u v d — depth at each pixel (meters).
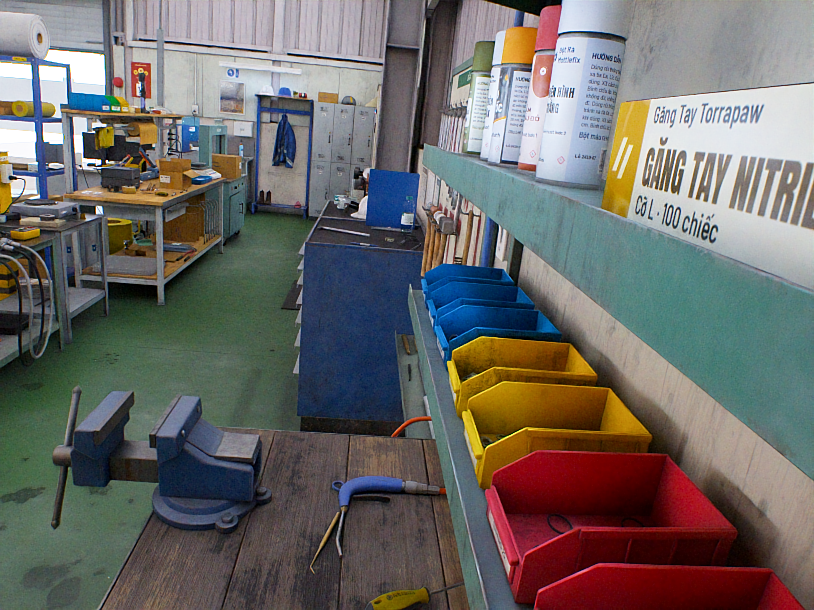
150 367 3.447
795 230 0.192
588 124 0.527
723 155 0.240
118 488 2.338
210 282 5.251
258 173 9.109
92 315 4.161
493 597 0.433
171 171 4.930
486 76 0.980
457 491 0.545
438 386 0.786
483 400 0.645
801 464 0.133
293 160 9.008
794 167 0.195
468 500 0.547
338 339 2.787
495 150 0.789
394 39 3.985
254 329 4.232
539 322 0.915
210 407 3.064
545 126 0.555
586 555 0.415
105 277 4.093
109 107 4.210
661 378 0.621
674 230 0.278
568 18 0.515
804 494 0.408
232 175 6.658
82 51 8.330
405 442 1.335
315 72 8.677
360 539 1.005
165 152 6.078
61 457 1.011
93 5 8.182
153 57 8.460
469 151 1.024
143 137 4.995
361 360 2.829
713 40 0.565
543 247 0.344
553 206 0.331
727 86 0.538
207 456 1.004
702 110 0.261
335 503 1.094
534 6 1.084
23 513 2.127
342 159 8.659
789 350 0.141
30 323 2.754
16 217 3.545
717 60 0.557
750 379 0.154
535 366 0.792
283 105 8.793
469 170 0.615
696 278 0.184
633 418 0.587
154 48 8.432
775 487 0.438
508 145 0.775
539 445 0.549
